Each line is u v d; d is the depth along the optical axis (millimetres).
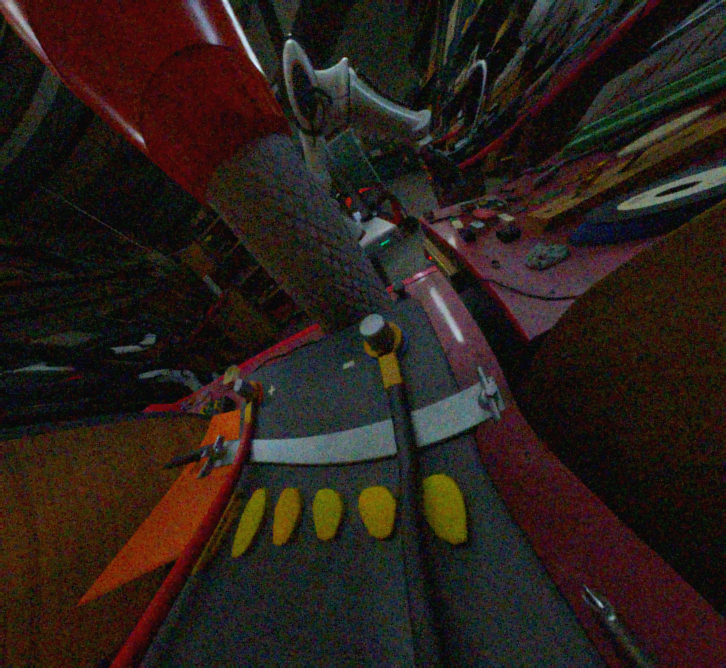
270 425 139
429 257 781
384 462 88
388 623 57
